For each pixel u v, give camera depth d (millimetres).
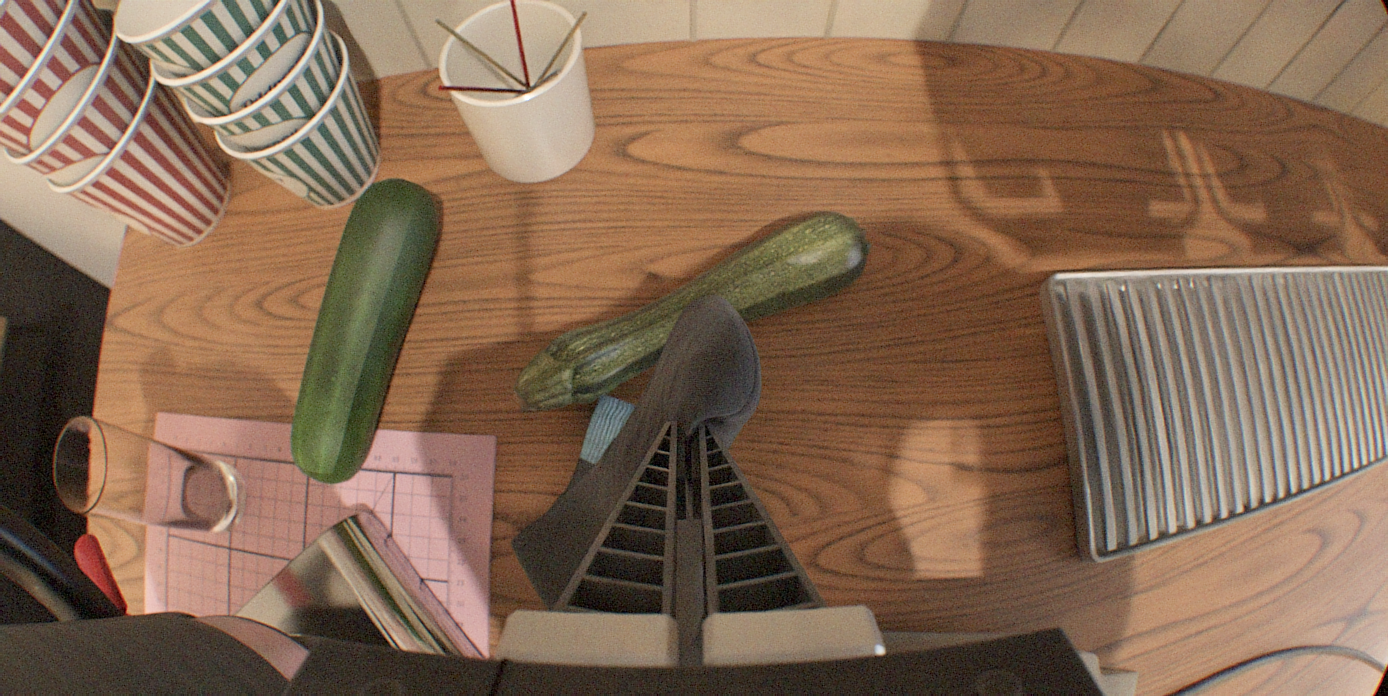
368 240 298
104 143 243
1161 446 294
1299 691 253
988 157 362
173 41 196
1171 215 351
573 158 355
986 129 368
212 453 319
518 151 328
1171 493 287
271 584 274
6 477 463
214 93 233
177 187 311
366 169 351
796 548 304
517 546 295
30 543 155
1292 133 374
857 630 90
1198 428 296
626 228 352
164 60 206
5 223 477
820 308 337
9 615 419
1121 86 380
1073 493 302
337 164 323
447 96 382
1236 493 283
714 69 381
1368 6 251
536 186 361
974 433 317
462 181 364
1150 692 269
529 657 87
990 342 330
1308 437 289
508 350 335
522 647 88
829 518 308
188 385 334
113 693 108
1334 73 338
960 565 298
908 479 312
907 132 367
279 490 313
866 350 331
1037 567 296
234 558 302
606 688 74
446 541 305
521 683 75
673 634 93
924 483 311
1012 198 354
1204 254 343
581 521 289
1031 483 308
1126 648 279
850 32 383
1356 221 350
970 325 333
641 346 309
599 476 279
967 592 294
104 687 107
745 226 351
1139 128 370
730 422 193
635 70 383
